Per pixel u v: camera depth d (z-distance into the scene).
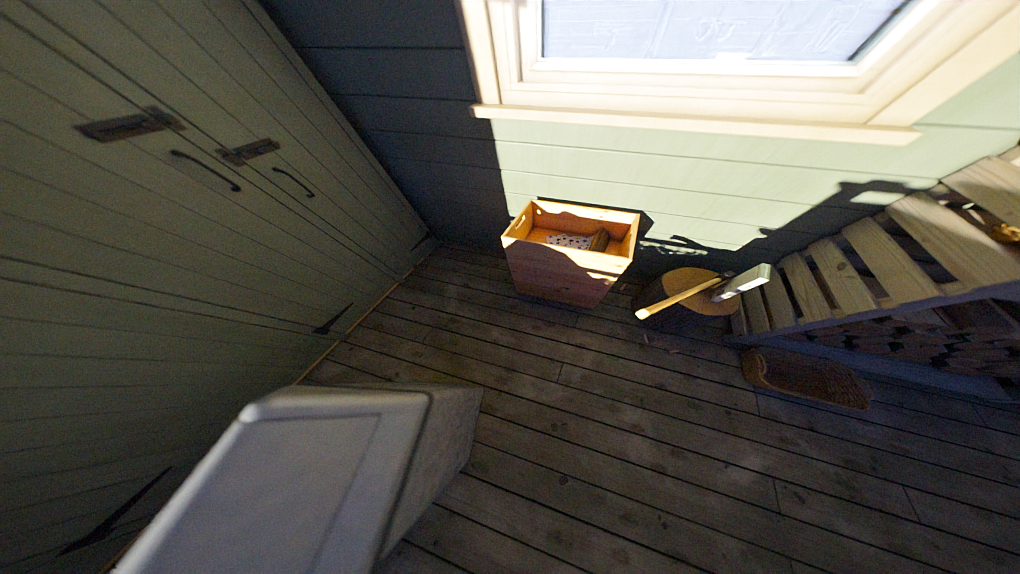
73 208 0.487
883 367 1.018
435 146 0.963
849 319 0.719
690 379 1.074
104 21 0.454
